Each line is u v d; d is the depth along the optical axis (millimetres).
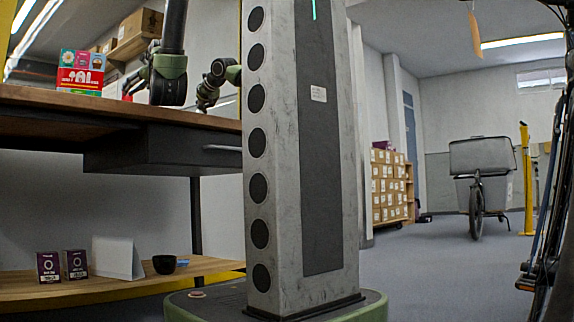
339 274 852
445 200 7429
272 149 769
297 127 805
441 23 5088
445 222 5717
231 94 2815
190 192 2038
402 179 5249
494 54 6193
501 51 6014
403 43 5936
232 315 796
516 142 6573
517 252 2536
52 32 4097
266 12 803
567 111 704
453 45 5914
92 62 1162
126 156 1259
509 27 4984
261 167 793
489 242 3212
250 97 830
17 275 1155
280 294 739
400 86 6479
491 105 6909
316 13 876
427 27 5261
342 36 934
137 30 3291
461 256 2695
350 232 887
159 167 1346
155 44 1232
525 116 6467
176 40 959
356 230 902
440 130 7568
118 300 1740
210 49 3004
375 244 3810
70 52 1114
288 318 740
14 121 1024
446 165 7458
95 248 1353
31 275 1191
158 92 959
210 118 1333
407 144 7022
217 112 2898
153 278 1344
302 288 776
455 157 3797
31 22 3702
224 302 905
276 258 748
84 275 1239
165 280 1369
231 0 2896
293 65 814
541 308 810
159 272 1408
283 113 783
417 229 5004
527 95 6443
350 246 883
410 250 3241
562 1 688
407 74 7411
